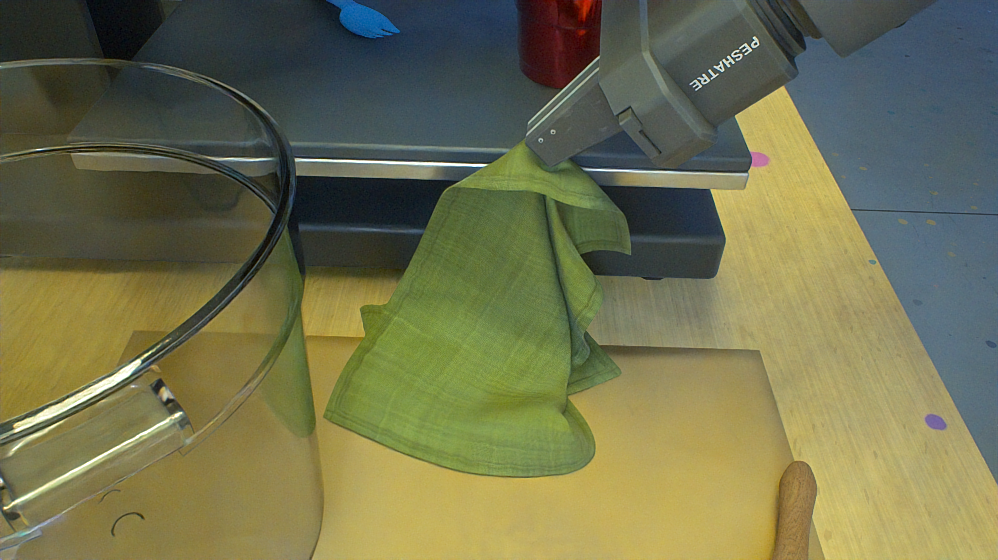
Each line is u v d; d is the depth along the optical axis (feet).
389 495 1.339
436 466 1.386
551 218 1.329
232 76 1.576
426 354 1.512
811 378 1.568
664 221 1.680
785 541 1.200
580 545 1.277
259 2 1.863
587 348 1.504
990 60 8.937
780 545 1.200
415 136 1.419
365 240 1.662
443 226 1.419
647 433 1.453
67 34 1.705
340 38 1.723
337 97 1.521
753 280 1.792
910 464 1.416
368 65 1.627
